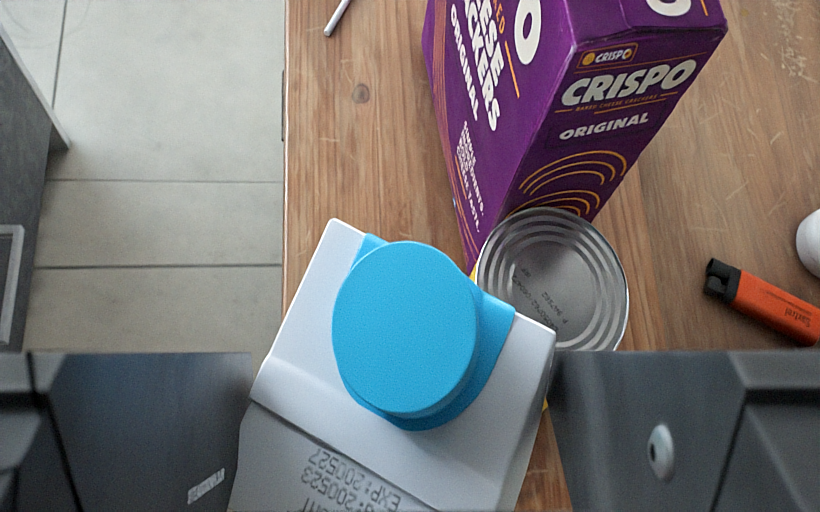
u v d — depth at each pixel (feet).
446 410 0.482
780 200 1.737
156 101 4.572
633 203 1.556
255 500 0.489
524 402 0.478
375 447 0.480
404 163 1.523
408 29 1.635
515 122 1.021
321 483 0.485
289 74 1.559
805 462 0.220
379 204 1.484
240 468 0.495
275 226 4.392
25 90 3.767
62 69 4.566
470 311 0.445
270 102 4.668
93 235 4.241
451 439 0.478
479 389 0.482
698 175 1.734
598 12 0.823
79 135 4.435
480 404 0.481
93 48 4.640
